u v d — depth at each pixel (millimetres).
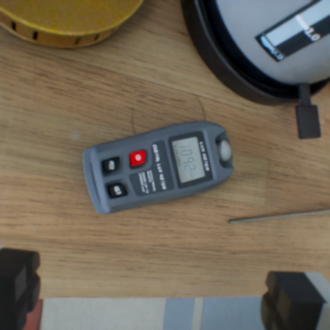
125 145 217
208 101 277
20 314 80
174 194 231
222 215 277
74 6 189
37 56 219
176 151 235
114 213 237
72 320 1082
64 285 218
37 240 213
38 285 93
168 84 262
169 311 1237
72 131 227
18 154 211
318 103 337
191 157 240
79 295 222
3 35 211
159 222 251
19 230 208
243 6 228
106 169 209
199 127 242
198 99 273
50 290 214
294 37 219
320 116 337
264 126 302
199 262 264
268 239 297
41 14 181
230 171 252
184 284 258
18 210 209
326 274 328
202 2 263
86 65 234
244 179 289
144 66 253
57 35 187
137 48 252
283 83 272
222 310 1340
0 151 206
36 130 217
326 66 240
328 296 80
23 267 80
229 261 277
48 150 219
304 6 199
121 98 244
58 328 1060
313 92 302
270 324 90
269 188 301
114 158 212
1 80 209
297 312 78
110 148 213
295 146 318
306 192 322
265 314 92
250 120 296
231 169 252
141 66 252
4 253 85
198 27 257
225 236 277
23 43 216
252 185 292
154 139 226
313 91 303
